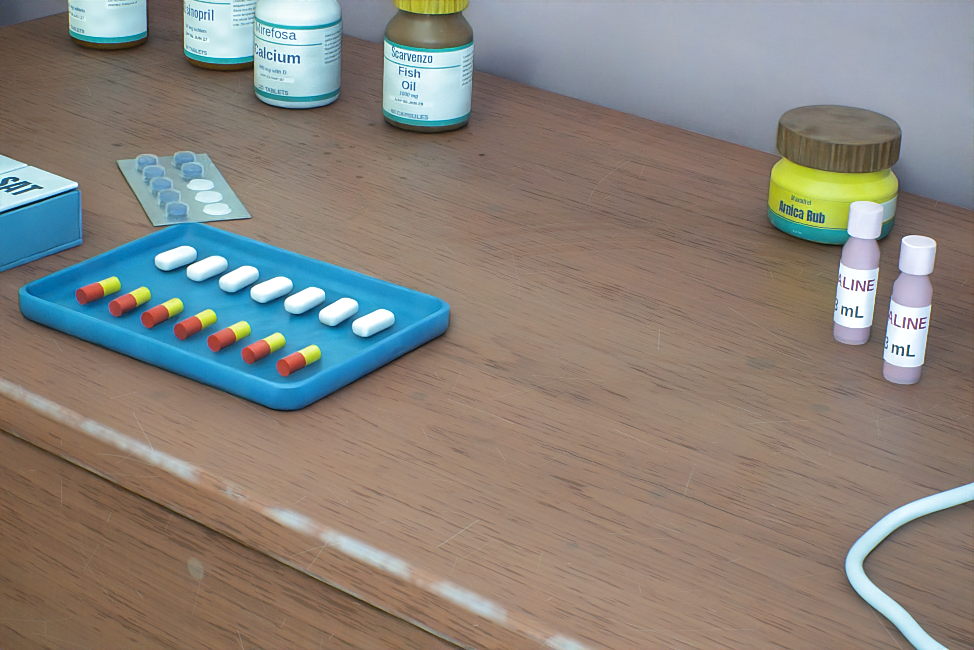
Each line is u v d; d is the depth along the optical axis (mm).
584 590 713
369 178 1068
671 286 957
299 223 1008
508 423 825
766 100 1145
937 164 1091
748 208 1052
